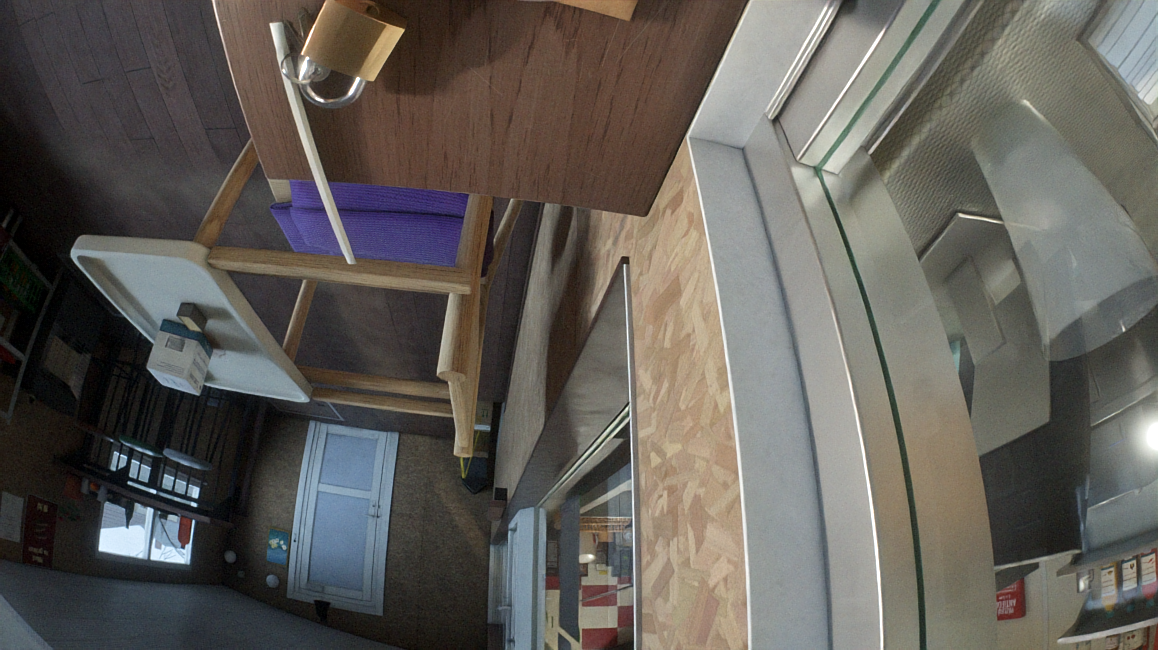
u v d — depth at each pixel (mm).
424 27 184
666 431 233
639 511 255
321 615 3816
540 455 850
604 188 283
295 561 4144
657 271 275
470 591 4501
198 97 921
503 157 260
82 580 1552
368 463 4929
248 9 156
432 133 242
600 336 436
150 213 1287
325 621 3922
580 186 282
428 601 4340
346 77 203
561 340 653
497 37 192
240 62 181
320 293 1831
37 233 1225
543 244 1176
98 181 1081
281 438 4765
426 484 4967
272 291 1808
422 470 5032
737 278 190
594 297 454
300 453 4750
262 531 4196
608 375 516
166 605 2189
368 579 4293
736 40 180
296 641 2946
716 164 225
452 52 198
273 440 4725
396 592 4303
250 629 2711
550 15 183
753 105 211
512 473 1535
